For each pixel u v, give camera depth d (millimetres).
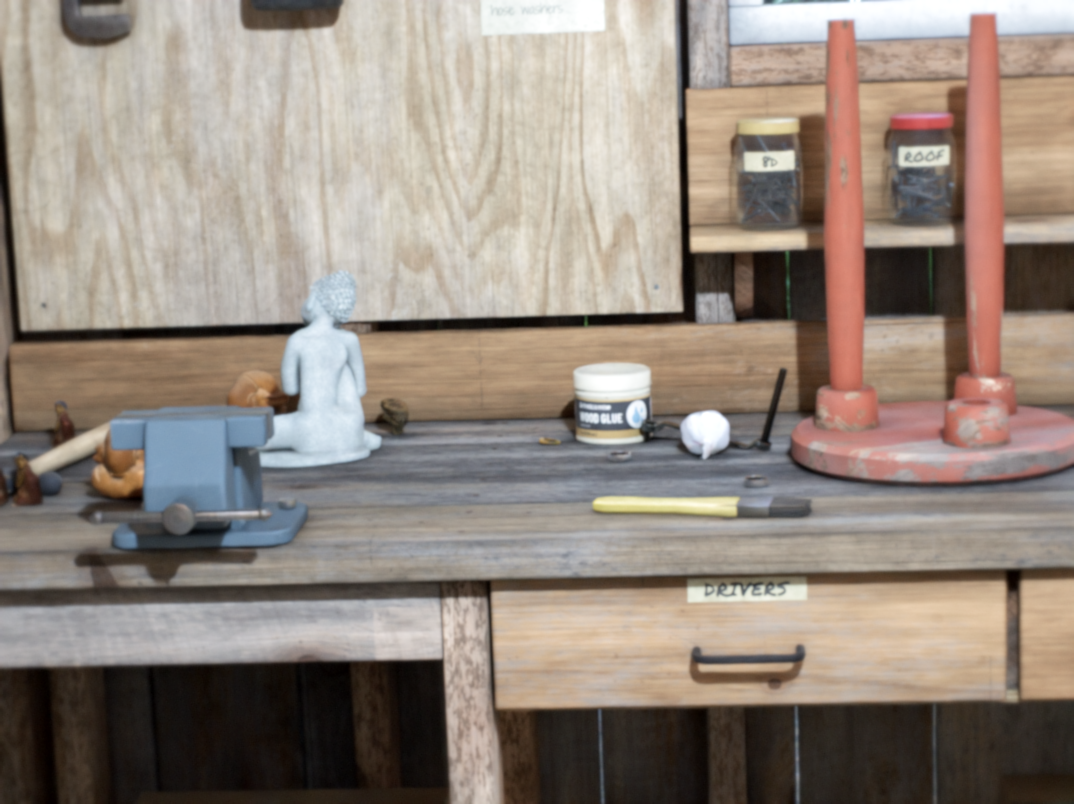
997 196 2473
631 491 2372
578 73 2708
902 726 2929
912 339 2733
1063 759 2924
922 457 2326
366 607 2241
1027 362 2729
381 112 2730
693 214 2729
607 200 2732
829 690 2218
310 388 2553
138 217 2769
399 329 2877
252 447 2298
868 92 2692
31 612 2262
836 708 2930
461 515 2294
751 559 2176
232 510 2119
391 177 2742
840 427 2455
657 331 2749
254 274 2772
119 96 2744
